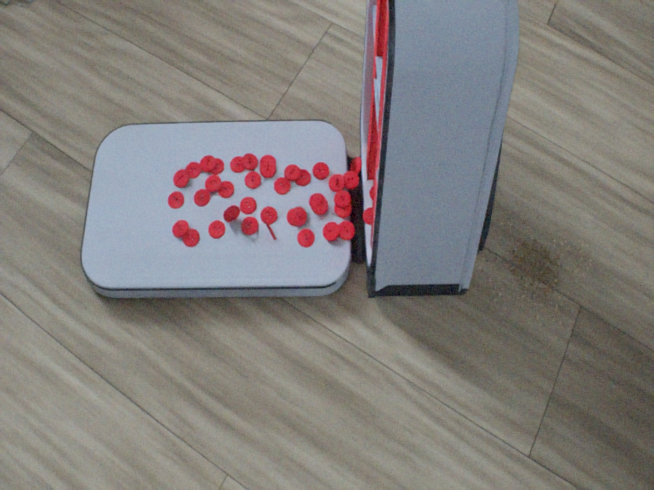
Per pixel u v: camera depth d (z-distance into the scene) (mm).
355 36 1247
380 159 857
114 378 962
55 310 1003
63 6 1271
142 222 1042
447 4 758
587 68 1238
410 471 921
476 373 982
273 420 945
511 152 1148
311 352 989
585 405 964
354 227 1073
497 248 1069
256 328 1002
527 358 993
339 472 918
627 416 958
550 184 1124
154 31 1243
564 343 1005
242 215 1052
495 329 1012
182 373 969
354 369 980
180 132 1117
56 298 1011
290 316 1011
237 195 1067
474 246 965
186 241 1028
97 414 939
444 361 989
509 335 1008
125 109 1165
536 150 1152
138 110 1164
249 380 968
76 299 1012
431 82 786
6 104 1167
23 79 1191
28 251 1043
